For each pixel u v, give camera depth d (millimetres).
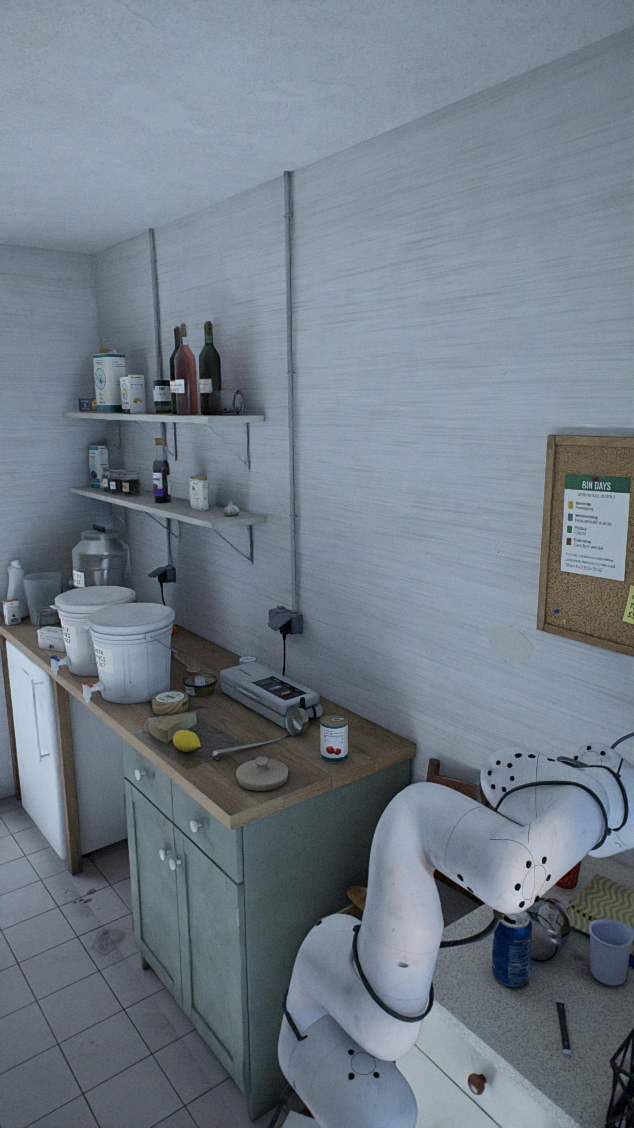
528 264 1624
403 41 1426
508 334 1689
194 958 2126
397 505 2055
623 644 1554
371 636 2224
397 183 1894
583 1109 1086
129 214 2715
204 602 3048
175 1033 2271
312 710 2265
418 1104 1383
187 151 2034
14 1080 2129
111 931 2703
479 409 1783
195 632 3151
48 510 3512
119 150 2023
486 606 1851
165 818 2139
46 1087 2106
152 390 3156
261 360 2482
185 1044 2232
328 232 2128
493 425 1757
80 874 3026
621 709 1593
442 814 808
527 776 846
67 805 2952
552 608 1684
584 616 1621
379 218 1961
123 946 2629
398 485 2041
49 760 2988
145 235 3010
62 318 3408
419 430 1950
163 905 2263
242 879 1838
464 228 1747
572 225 1531
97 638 2387
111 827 3149
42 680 2912
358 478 2171
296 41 1420
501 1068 1172
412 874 791
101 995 2418
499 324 1705
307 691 2283
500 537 1786
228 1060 2014
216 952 2001
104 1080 2123
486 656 1874
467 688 1941
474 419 1800
